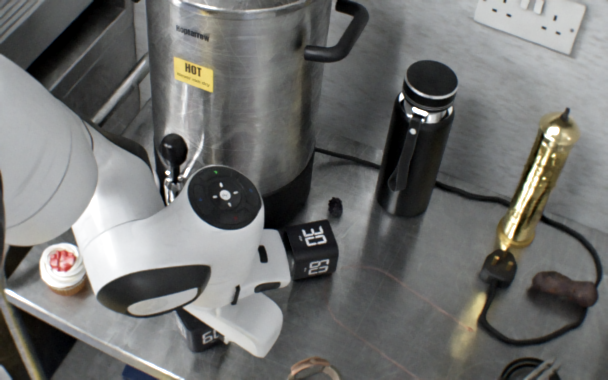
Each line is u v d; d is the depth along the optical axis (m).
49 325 1.502
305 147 1.088
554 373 0.959
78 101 1.340
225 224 0.736
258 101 0.959
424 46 1.205
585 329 1.070
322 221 1.107
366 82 1.300
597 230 1.195
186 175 1.022
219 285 0.825
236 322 0.896
